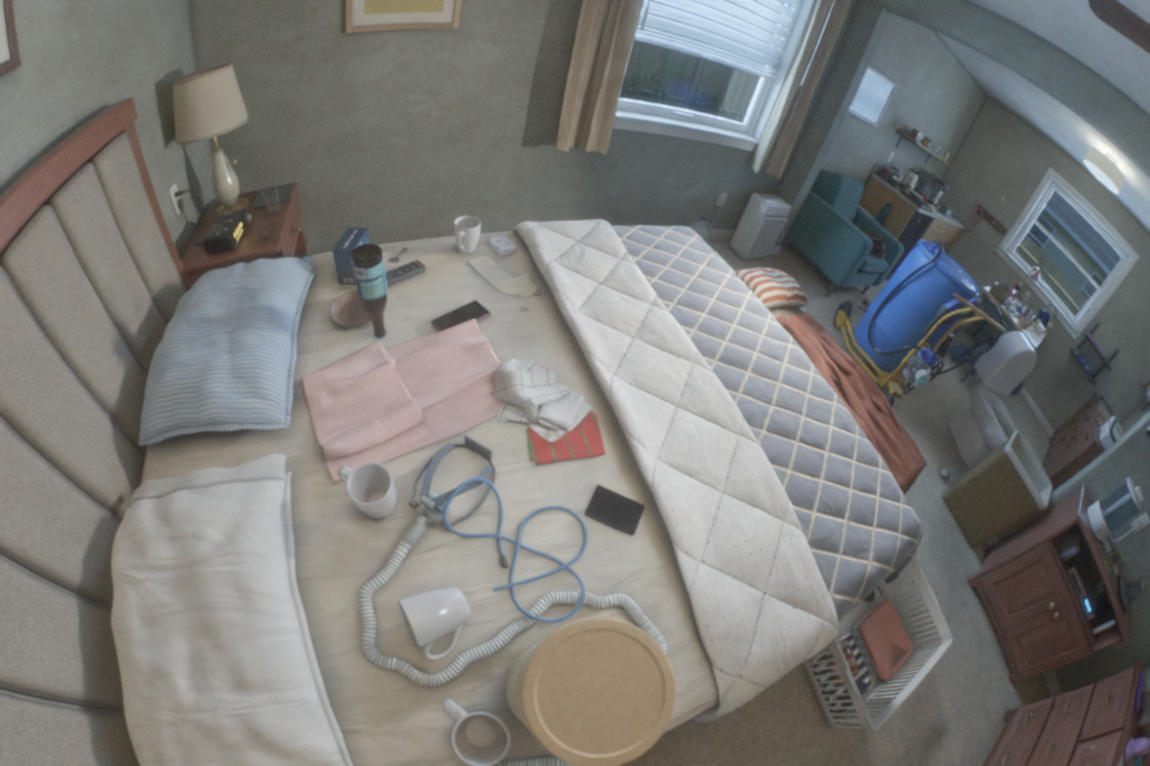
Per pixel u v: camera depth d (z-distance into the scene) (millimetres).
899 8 1368
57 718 183
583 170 2252
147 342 769
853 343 2366
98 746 233
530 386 959
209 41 953
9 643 160
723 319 1298
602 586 733
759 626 689
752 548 793
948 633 1078
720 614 693
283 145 1496
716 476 897
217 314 798
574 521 808
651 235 1559
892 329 2099
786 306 1744
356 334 1007
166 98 848
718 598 713
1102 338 1908
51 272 388
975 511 1613
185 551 478
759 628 687
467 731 527
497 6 1371
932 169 3180
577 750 313
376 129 1646
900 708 1082
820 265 2860
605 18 1478
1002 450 1464
